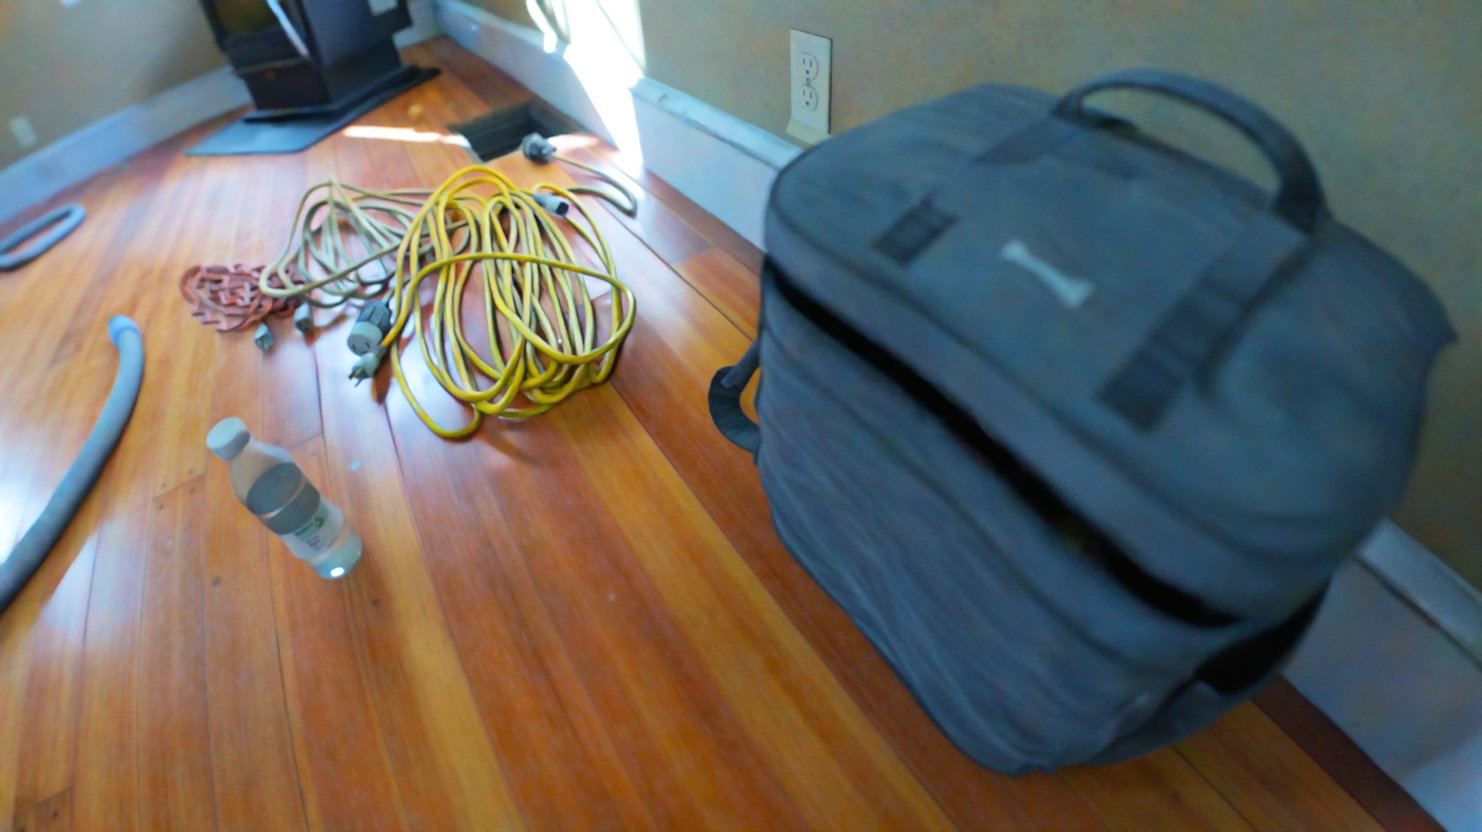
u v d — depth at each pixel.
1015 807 0.380
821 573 0.488
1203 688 0.246
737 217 0.943
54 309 1.097
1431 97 0.213
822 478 0.411
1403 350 0.184
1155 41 0.341
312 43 1.594
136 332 0.927
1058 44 0.405
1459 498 0.262
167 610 0.538
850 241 0.300
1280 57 0.276
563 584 0.551
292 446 0.706
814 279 0.316
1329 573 0.161
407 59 2.244
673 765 0.430
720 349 0.768
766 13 0.684
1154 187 0.258
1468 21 0.181
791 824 0.392
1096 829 0.358
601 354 0.713
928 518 0.318
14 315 1.117
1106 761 0.340
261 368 0.830
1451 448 0.261
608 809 0.408
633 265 0.921
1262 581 0.167
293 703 0.470
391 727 0.457
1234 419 0.186
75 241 1.401
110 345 0.940
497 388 0.666
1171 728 0.277
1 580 0.525
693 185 1.026
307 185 1.350
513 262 0.937
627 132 1.172
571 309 0.820
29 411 0.821
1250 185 0.258
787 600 0.524
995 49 0.455
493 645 0.510
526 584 0.554
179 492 0.661
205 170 1.618
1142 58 0.355
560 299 0.875
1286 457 0.172
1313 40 0.255
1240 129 0.221
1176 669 0.215
